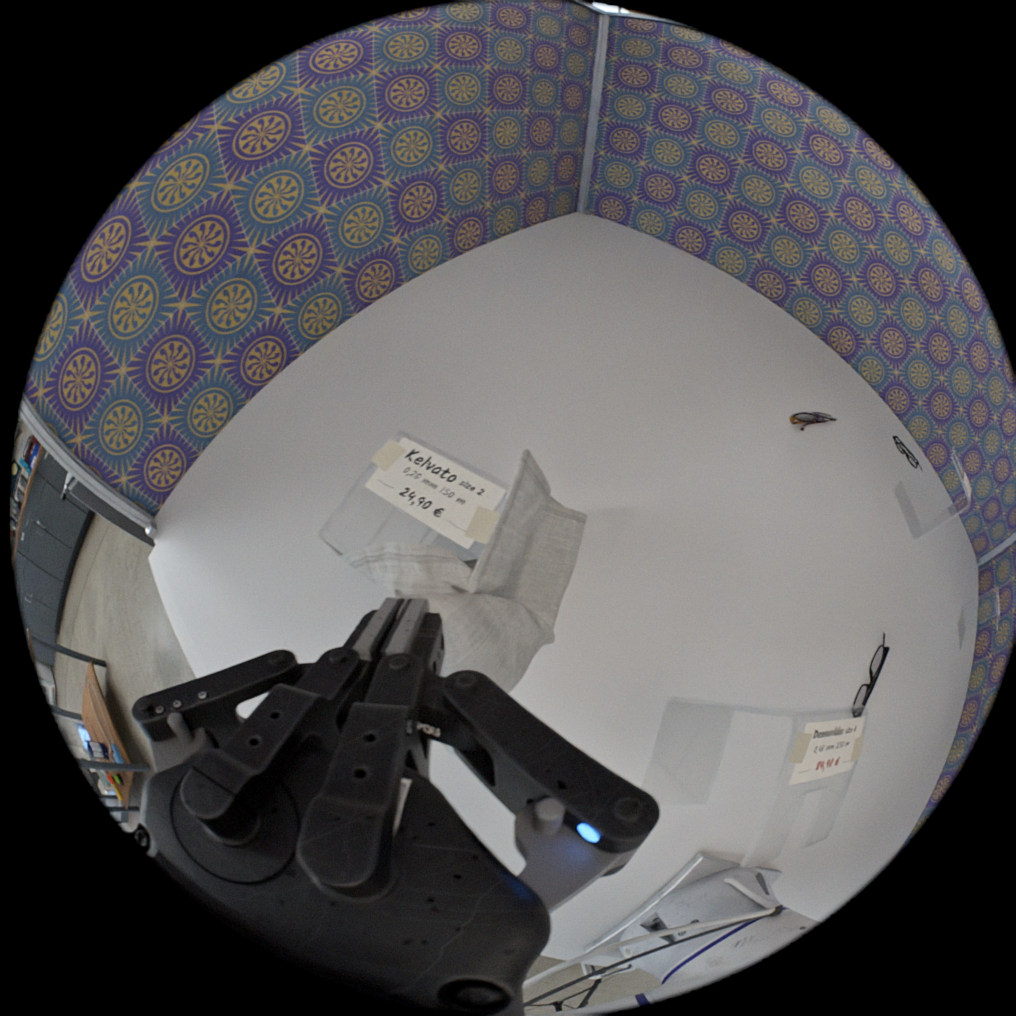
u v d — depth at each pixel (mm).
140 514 303
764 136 256
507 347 476
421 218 465
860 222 259
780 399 471
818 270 462
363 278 475
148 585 1009
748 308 594
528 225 684
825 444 440
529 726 63
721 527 371
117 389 195
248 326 355
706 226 593
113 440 220
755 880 139
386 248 463
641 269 613
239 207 203
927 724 198
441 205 471
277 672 69
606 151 550
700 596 337
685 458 407
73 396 115
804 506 388
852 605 327
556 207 697
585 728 283
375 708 59
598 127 486
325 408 426
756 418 446
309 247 348
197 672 270
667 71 211
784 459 418
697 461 407
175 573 316
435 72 186
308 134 181
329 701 64
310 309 433
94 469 197
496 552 181
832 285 460
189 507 358
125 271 108
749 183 408
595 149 559
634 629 324
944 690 216
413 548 164
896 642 294
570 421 422
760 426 440
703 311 559
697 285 609
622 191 645
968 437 288
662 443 415
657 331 513
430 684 82
